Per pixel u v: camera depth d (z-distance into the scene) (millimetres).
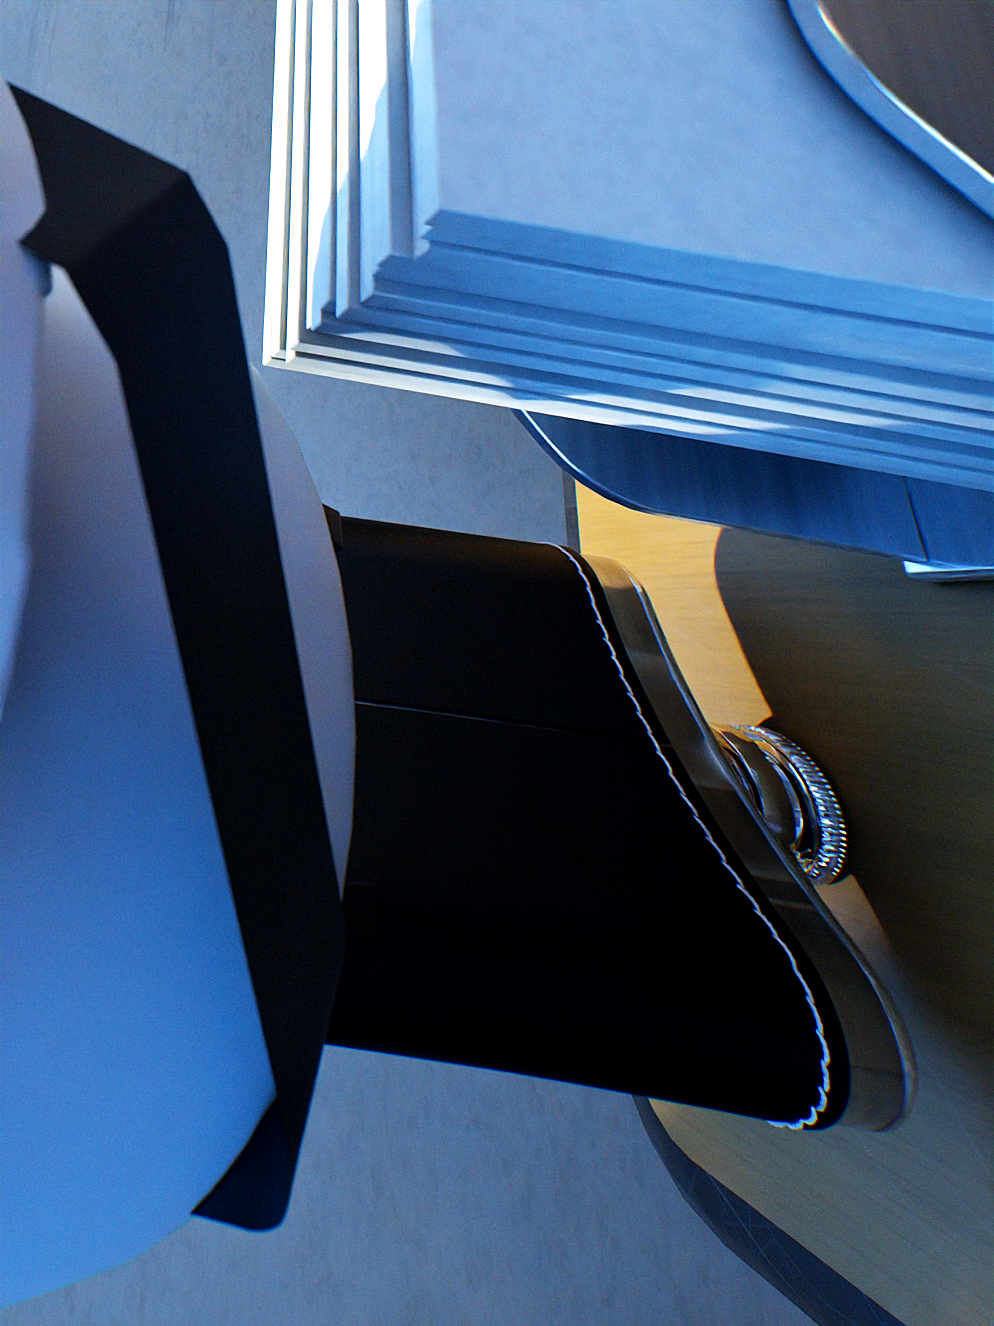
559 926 107
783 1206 132
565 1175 321
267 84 480
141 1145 50
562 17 79
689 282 76
